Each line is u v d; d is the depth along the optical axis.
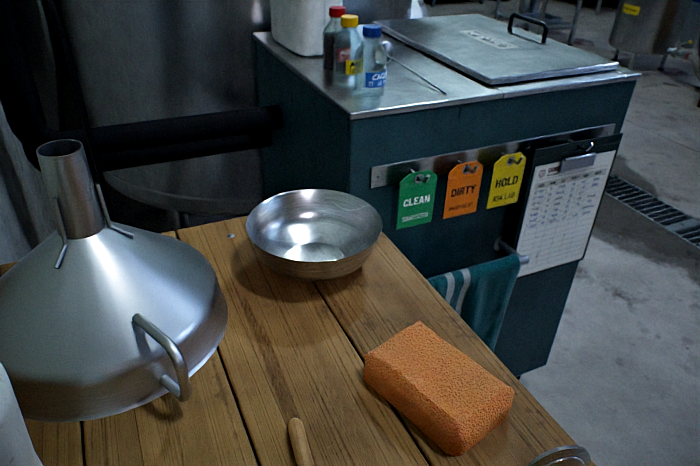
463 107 0.960
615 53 4.625
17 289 0.462
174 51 1.359
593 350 1.771
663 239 2.341
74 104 3.429
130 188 1.659
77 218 0.454
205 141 1.256
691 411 1.577
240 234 0.681
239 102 1.428
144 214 2.373
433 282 1.046
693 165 2.975
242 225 0.698
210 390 0.476
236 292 0.587
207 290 0.520
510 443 0.441
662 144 3.203
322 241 0.666
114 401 0.449
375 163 0.941
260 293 0.587
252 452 0.427
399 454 0.429
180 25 1.323
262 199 1.591
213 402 0.465
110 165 1.188
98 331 0.445
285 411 0.460
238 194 1.573
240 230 0.689
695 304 1.983
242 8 1.306
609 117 1.135
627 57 4.794
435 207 1.055
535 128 1.061
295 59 1.108
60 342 0.438
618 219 2.469
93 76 1.514
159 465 0.415
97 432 0.437
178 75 1.391
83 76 1.562
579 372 1.689
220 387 0.479
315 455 0.426
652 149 3.137
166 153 1.226
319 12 1.080
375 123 0.900
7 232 1.015
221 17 1.311
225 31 1.329
